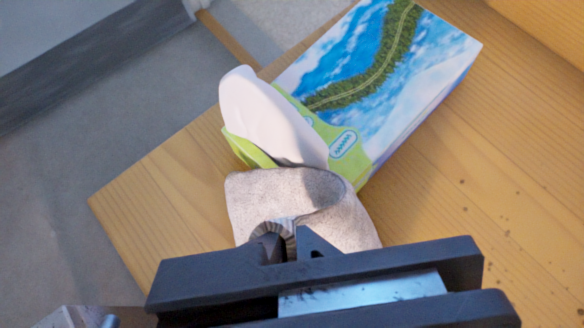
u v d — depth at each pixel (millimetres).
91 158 1318
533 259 277
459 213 293
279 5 1484
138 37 1384
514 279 273
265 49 1416
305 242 145
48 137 1364
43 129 1378
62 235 1227
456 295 84
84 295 1153
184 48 1451
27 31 1140
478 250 94
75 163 1316
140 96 1391
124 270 1169
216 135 336
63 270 1186
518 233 284
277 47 1414
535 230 284
